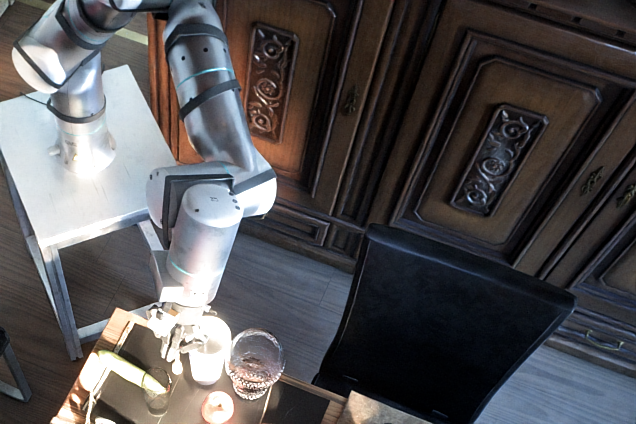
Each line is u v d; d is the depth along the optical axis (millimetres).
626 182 1937
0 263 2749
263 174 1378
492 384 1840
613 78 1712
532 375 2601
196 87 1360
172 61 1385
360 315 1836
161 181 1319
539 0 1570
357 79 2002
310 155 2323
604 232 2101
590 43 1674
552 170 2004
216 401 1671
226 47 1385
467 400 1931
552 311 1611
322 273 2739
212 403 1668
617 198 1989
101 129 1969
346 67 1981
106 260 2755
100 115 1924
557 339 2573
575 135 1889
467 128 1998
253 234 2752
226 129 1359
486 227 2270
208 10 1368
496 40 1748
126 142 2092
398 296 1751
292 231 2648
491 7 1697
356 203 2427
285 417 1721
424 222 2369
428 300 1730
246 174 1366
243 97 2222
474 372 1837
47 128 2108
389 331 1848
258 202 1391
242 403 1732
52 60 1645
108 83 2165
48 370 2601
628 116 1783
